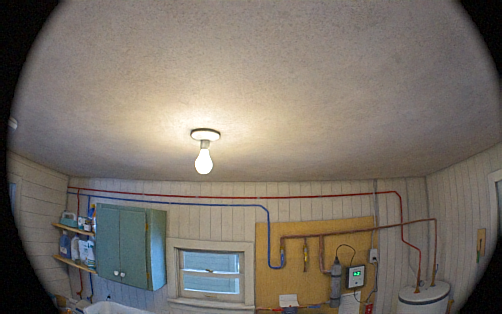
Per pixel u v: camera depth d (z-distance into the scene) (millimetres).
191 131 827
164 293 1554
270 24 355
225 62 460
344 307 1507
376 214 1760
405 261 1620
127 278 1297
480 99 477
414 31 315
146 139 892
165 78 499
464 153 1109
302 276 1606
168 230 1720
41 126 656
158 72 473
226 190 1824
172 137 880
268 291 1571
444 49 333
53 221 1477
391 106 621
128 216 1437
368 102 611
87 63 386
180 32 360
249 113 699
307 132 847
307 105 648
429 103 571
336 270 1514
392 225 1671
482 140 847
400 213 1756
